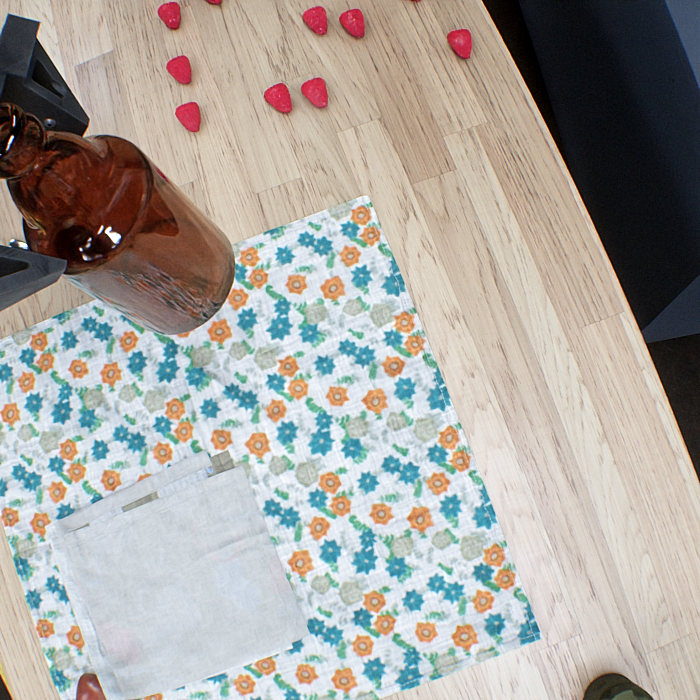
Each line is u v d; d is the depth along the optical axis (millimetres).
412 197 706
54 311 710
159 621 640
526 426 661
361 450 665
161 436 679
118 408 687
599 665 618
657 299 1090
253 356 687
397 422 668
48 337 704
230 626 635
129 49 759
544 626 628
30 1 784
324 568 649
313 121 728
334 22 748
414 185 708
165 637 637
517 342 675
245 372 685
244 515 656
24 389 696
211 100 740
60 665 646
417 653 630
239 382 684
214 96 741
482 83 724
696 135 840
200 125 735
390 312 686
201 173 725
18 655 651
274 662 636
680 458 646
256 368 685
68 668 645
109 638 637
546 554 639
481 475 656
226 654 630
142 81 750
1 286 329
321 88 715
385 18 745
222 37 754
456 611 635
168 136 736
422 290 689
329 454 667
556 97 1523
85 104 750
